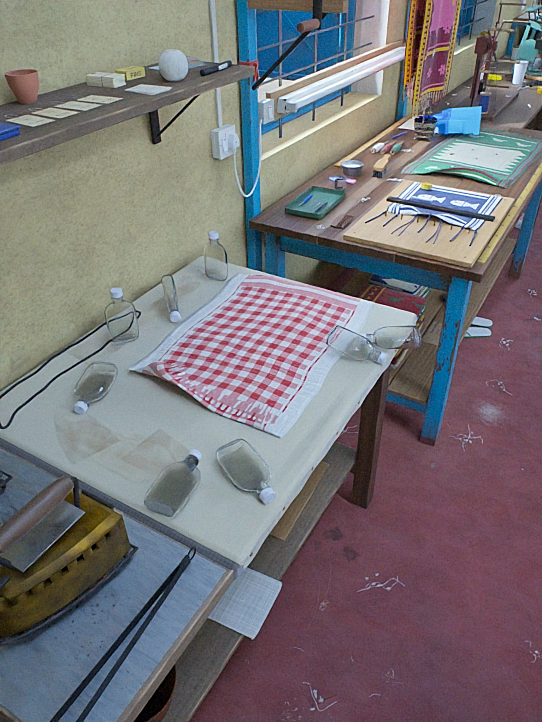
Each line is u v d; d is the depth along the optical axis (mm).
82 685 846
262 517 1087
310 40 3004
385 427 2396
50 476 1191
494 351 2807
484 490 2122
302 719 1517
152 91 1267
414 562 1887
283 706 1544
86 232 1538
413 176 2478
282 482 1154
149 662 885
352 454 1991
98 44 1392
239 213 2162
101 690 844
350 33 2886
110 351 1521
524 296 3213
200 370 1447
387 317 1631
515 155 2678
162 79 1380
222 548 1035
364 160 2656
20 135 1022
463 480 2161
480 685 1577
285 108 2076
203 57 1732
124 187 1610
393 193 2277
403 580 1836
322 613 1752
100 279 1635
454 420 2423
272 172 2281
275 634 1703
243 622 1504
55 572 884
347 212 2179
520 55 4246
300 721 1513
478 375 2660
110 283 1675
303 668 1623
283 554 1678
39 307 1476
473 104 3586
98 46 1394
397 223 2048
